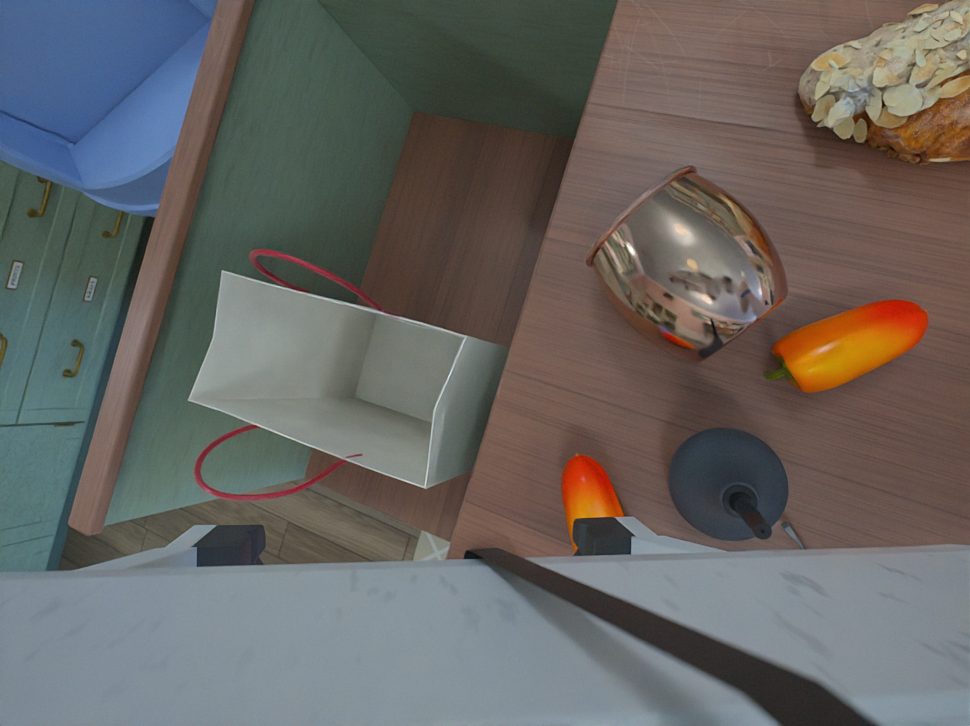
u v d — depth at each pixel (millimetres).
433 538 1385
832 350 308
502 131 762
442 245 778
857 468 336
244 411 526
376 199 786
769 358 354
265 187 587
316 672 51
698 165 375
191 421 587
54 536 1658
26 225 1339
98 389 1715
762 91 366
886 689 51
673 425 369
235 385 566
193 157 488
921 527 324
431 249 782
